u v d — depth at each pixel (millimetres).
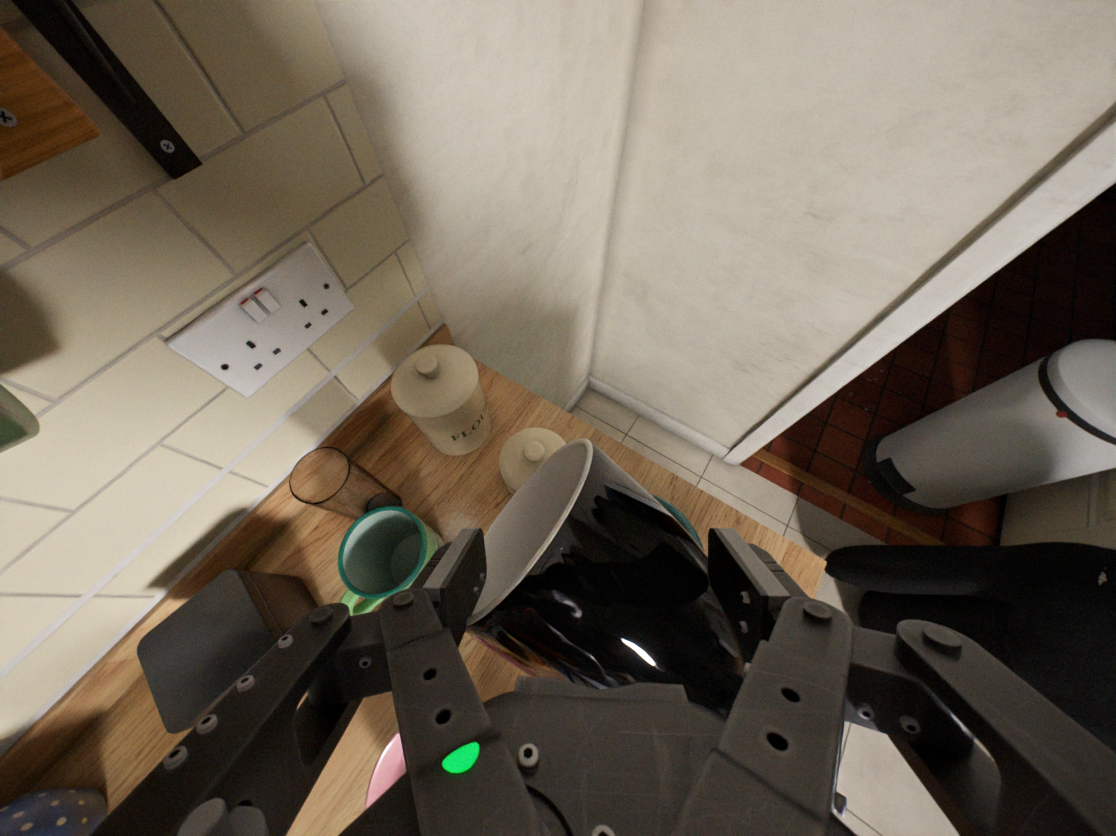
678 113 686
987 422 1035
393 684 62
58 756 385
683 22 590
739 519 467
